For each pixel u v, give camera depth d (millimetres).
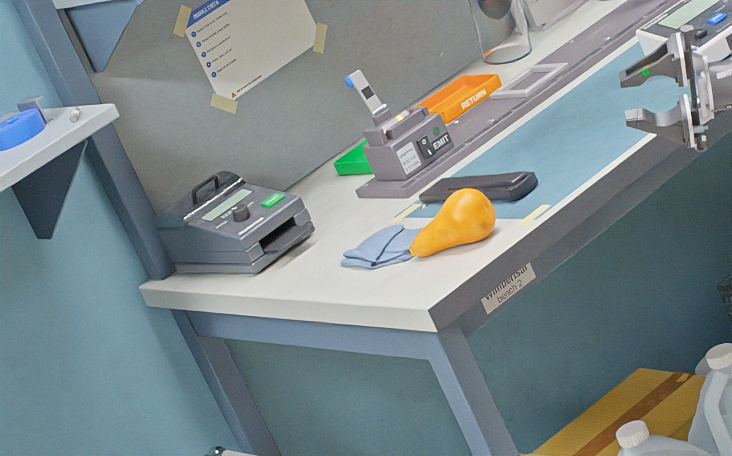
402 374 3354
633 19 3174
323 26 3209
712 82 2327
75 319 3006
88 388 3020
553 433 3545
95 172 3023
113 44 2890
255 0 3137
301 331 2799
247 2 3129
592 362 3595
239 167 3125
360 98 3254
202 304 2920
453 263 2585
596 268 3597
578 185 2648
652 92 2861
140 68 3023
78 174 3007
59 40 2919
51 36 2911
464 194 2591
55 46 2915
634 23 3151
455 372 2561
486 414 2590
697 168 3740
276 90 3162
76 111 2695
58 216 2874
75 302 3006
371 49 3266
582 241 2687
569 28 3332
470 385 2575
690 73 2330
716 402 3075
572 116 2913
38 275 2970
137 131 3022
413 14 3313
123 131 3008
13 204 2945
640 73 2329
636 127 2382
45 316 2977
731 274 3701
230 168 3116
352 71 3245
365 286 2643
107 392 3038
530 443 3515
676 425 3293
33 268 2965
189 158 3074
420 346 2590
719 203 3774
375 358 3323
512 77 3215
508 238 2583
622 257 3633
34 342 2967
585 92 2988
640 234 3658
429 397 3387
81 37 2950
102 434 3034
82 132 2657
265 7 3147
